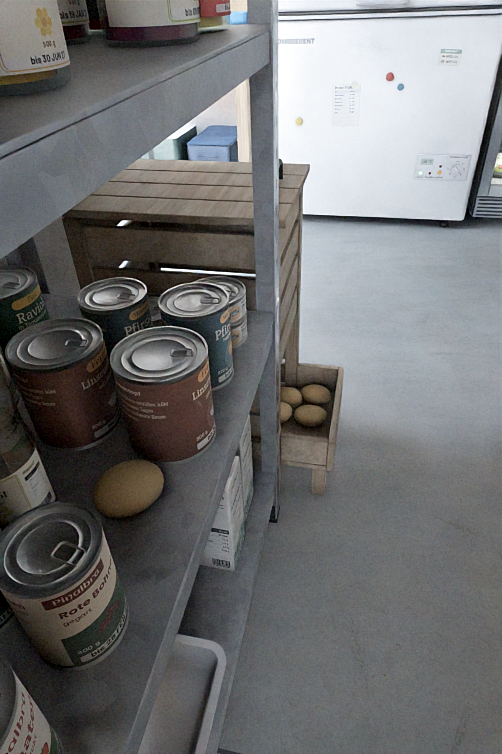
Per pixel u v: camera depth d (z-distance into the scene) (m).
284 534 1.084
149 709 0.405
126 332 0.644
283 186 0.900
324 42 1.998
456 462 1.228
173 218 0.812
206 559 0.881
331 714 0.819
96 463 0.579
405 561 1.026
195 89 0.364
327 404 1.256
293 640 0.911
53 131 0.210
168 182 0.938
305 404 1.258
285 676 0.865
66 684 0.398
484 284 1.916
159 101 0.307
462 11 1.861
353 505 1.137
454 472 1.203
